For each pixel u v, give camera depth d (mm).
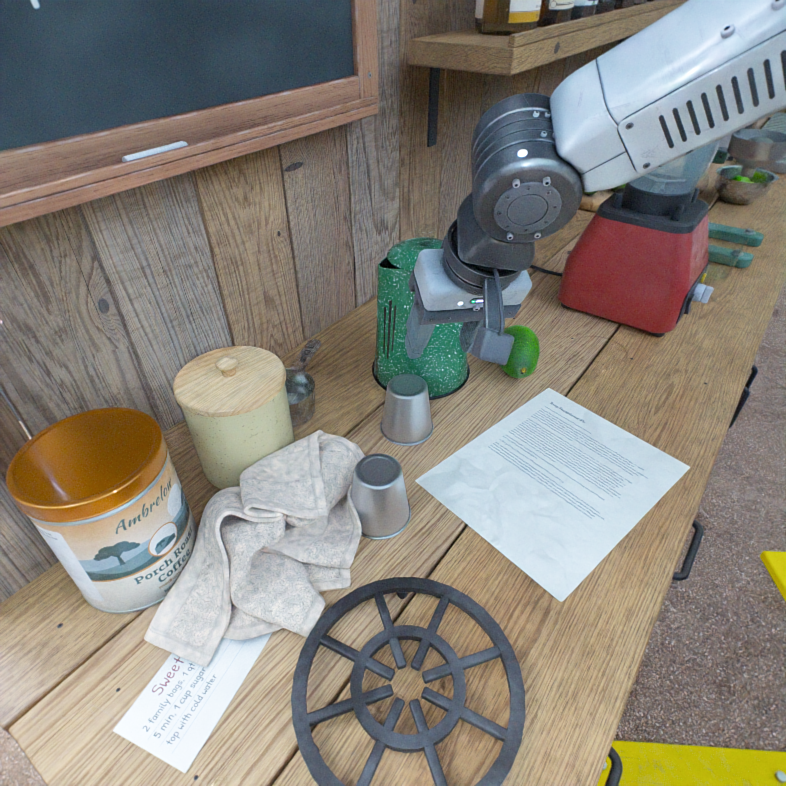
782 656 1400
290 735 452
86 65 496
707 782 1180
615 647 508
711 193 1452
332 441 659
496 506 635
